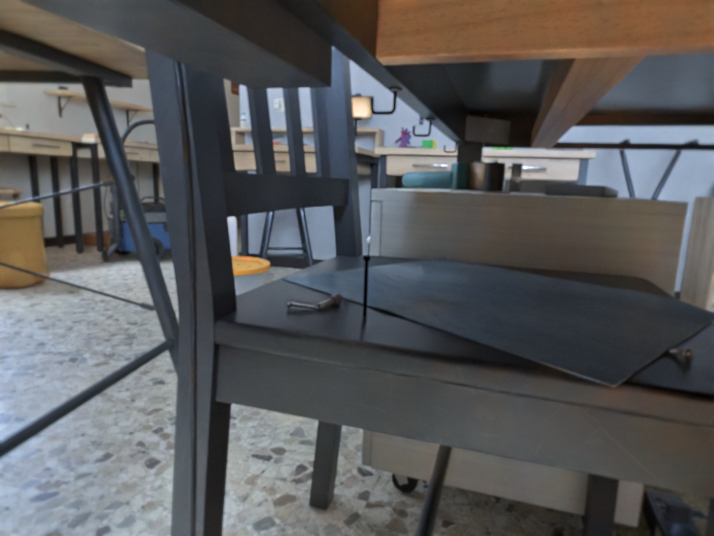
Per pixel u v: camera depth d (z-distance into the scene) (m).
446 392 0.338
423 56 0.351
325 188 0.645
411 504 0.843
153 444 1.000
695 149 1.013
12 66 0.784
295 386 0.375
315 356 0.353
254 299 0.450
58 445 0.983
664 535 0.718
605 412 0.307
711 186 2.296
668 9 0.301
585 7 0.314
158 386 1.274
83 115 3.709
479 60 0.355
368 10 0.335
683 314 0.447
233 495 0.849
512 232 0.707
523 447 0.327
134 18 0.204
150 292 0.846
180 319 0.388
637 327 0.400
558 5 0.319
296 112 0.589
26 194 3.327
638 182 2.386
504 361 0.314
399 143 2.713
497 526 0.796
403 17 0.350
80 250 3.274
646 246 0.656
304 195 0.595
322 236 2.950
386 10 0.353
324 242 2.952
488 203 0.710
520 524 0.803
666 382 0.289
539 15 0.323
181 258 0.378
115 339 1.621
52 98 3.450
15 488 0.846
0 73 0.814
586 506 0.715
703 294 2.120
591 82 0.413
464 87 0.815
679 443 0.297
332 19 0.277
